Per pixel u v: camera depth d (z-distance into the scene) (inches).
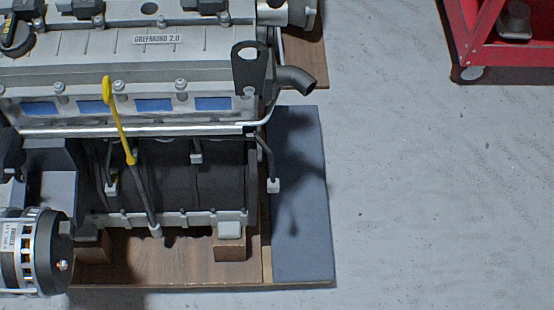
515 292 56.47
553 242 59.33
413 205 60.78
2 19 32.84
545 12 67.50
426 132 65.29
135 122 37.24
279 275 50.80
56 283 32.67
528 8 62.26
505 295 56.28
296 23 65.70
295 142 57.43
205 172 43.19
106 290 54.70
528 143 65.30
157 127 36.37
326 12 73.30
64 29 33.40
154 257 51.27
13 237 31.92
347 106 66.44
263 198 60.37
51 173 39.01
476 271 57.45
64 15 33.12
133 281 50.08
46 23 32.83
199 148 39.93
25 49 31.81
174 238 52.26
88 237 46.68
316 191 54.96
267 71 35.00
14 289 31.95
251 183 40.50
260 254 51.96
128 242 51.82
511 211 60.93
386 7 74.33
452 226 59.80
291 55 68.72
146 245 51.78
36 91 33.21
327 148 63.63
